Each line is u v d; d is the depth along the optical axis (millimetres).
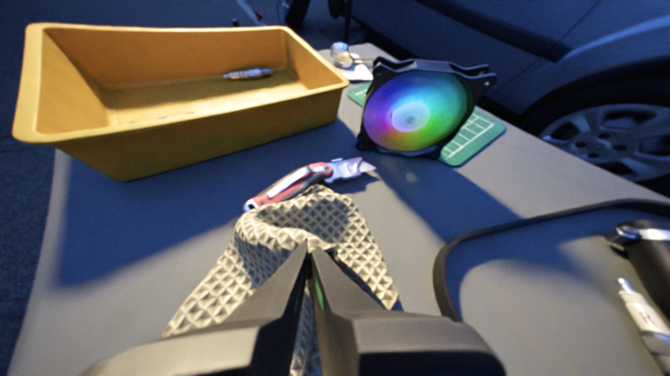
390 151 302
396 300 185
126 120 285
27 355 154
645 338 188
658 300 203
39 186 1016
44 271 181
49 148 1146
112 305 168
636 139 1033
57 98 219
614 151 1088
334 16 2381
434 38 1518
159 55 325
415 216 241
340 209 204
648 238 224
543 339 183
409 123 259
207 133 231
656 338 185
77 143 184
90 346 155
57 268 181
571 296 207
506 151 332
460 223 241
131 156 210
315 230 201
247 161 267
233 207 225
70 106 229
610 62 998
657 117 983
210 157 257
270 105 238
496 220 249
